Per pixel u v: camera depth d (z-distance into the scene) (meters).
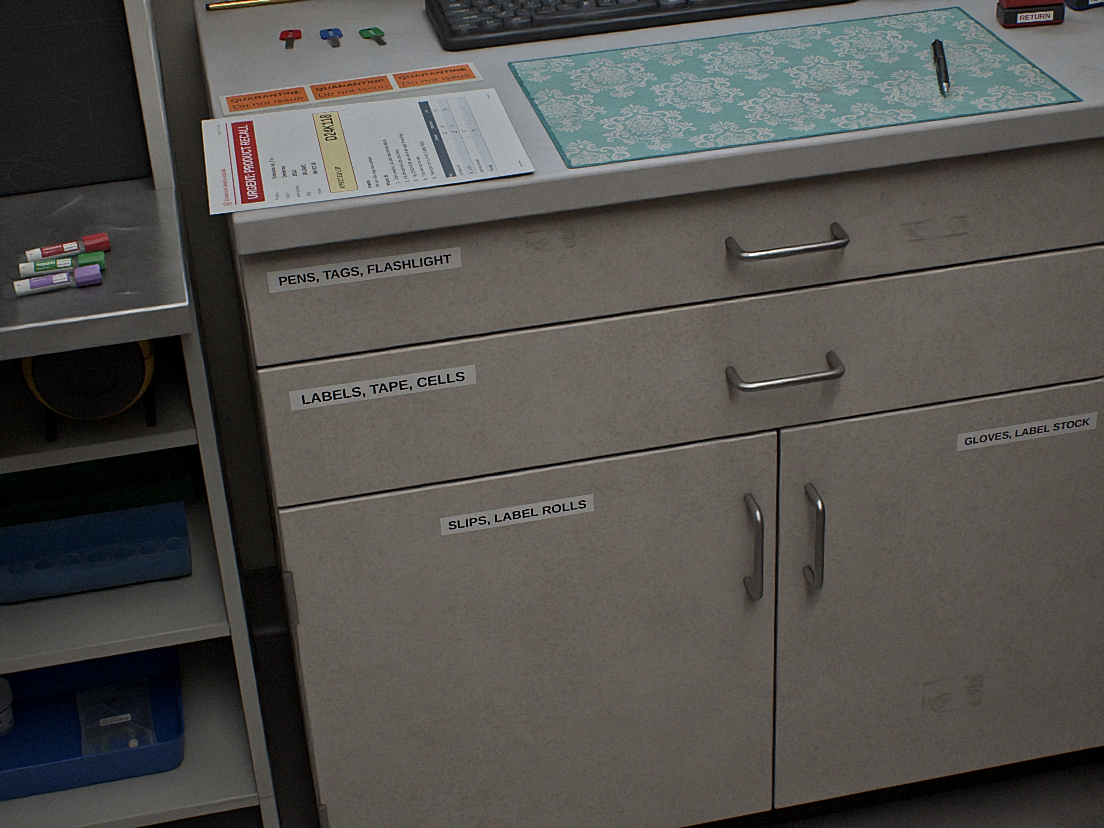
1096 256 1.811
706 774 2.035
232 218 1.590
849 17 1.936
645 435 1.801
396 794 1.955
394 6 2.038
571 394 1.761
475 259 1.670
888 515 1.913
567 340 1.731
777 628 1.958
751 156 1.656
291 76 1.869
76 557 2.087
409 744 1.926
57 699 2.283
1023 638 2.037
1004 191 1.753
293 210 1.592
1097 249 1.808
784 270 1.744
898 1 1.971
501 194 1.622
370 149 1.696
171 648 2.301
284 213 1.589
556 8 1.950
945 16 1.922
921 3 1.962
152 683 2.300
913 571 1.957
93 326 1.536
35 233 1.674
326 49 1.931
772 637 1.960
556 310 1.713
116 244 1.646
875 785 2.099
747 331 1.768
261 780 2.112
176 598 2.044
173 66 2.168
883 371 1.824
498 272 1.681
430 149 1.689
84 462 2.217
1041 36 1.861
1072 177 1.762
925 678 2.035
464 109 1.768
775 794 2.074
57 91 1.706
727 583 1.912
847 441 1.856
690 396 1.790
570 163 1.646
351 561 1.800
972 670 2.044
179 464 2.245
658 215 1.687
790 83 1.782
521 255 1.678
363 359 1.695
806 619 1.958
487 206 1.625
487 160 1.658
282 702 2.450
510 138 1.699
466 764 1.956
